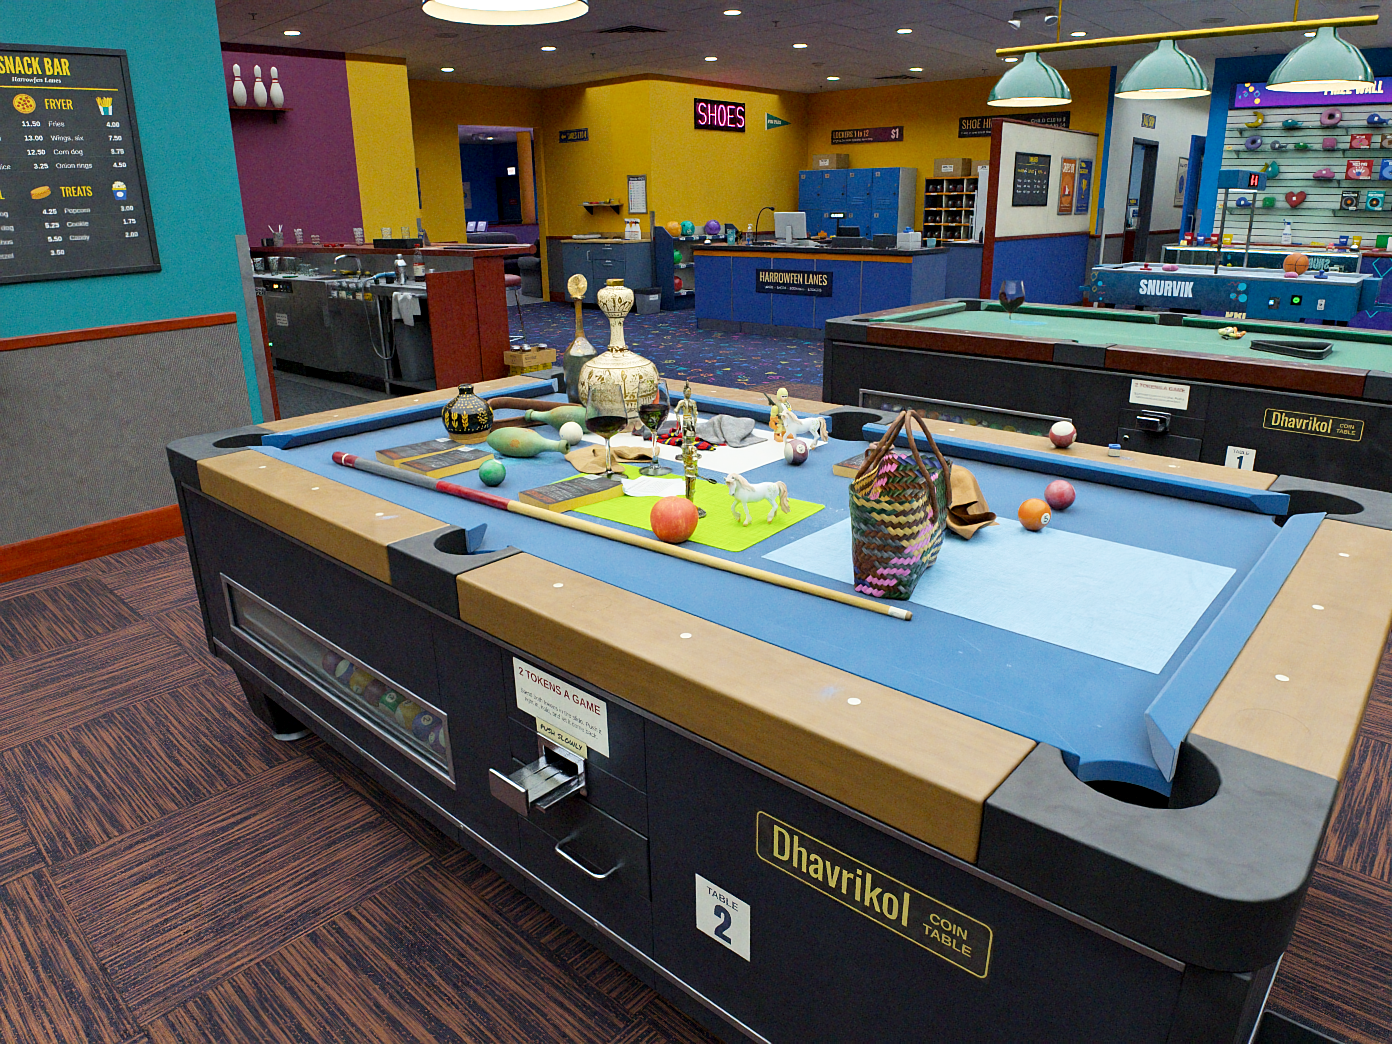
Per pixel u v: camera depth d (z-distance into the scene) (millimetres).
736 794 1071
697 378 7219
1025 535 1580
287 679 2001
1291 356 3363
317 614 1788
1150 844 748
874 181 12537
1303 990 1537
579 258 11981
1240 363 3011
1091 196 11089
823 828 988
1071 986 821
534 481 1945
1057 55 9876
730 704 1009
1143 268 7263
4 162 3155
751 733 998
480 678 1410
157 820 2055
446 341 6262
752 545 1559
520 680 1331
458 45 8834
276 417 5479
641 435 2296
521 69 10530
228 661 2264
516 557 1409
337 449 2239
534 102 12352
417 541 1478
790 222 9029
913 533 1286
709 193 12278
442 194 11620
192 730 2424
